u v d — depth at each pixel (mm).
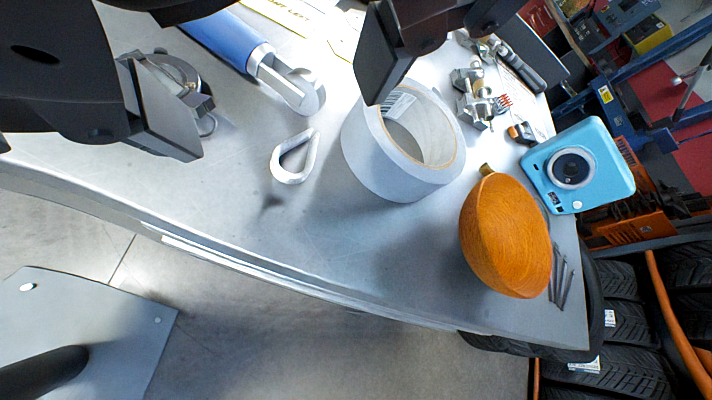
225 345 792
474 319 225
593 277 1073
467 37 409
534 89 543
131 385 612
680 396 938
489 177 218
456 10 58
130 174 130
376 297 187
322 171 197
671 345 1188
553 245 351
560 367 1168
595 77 2016
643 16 1946
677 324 927
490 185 243
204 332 773
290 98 186
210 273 845
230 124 172
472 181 292
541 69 562
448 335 1259
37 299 580
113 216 614
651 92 1728
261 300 903
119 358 619
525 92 518
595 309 1012
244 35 162
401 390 1040
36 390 472
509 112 425
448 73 357
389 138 181
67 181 114
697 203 1193
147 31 159
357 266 186
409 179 185
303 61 226
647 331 1037
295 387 852
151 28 161
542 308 287
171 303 751
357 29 283
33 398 482
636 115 1481
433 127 242
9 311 558
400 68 76
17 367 459
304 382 873
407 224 222
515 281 230
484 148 332
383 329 1100
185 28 162
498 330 238
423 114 241
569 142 302
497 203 261
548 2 2313
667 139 1327
